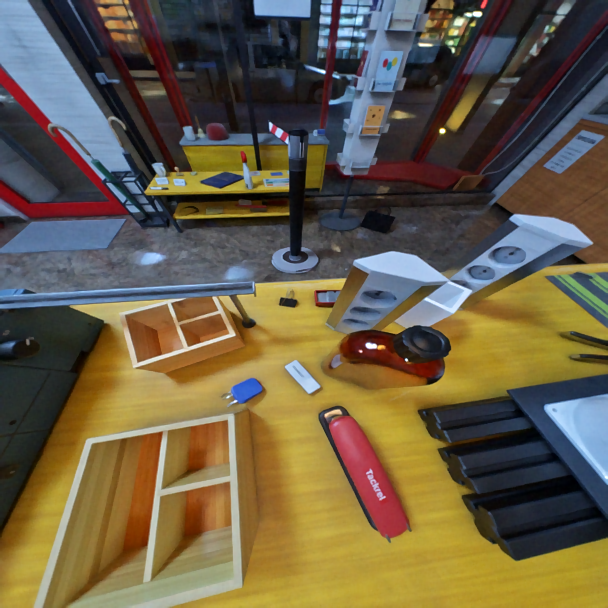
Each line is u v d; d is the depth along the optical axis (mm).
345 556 208
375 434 273
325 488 239
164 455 207
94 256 1716
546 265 265
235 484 180
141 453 250
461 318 391
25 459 237
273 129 1110
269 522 222
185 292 258
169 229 1973
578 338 357
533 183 1973
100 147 1513
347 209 2272
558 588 199
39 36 1053
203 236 1916
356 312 298
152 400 293
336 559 207
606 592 198
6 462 221
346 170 1563
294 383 311
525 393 267
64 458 251
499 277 308
